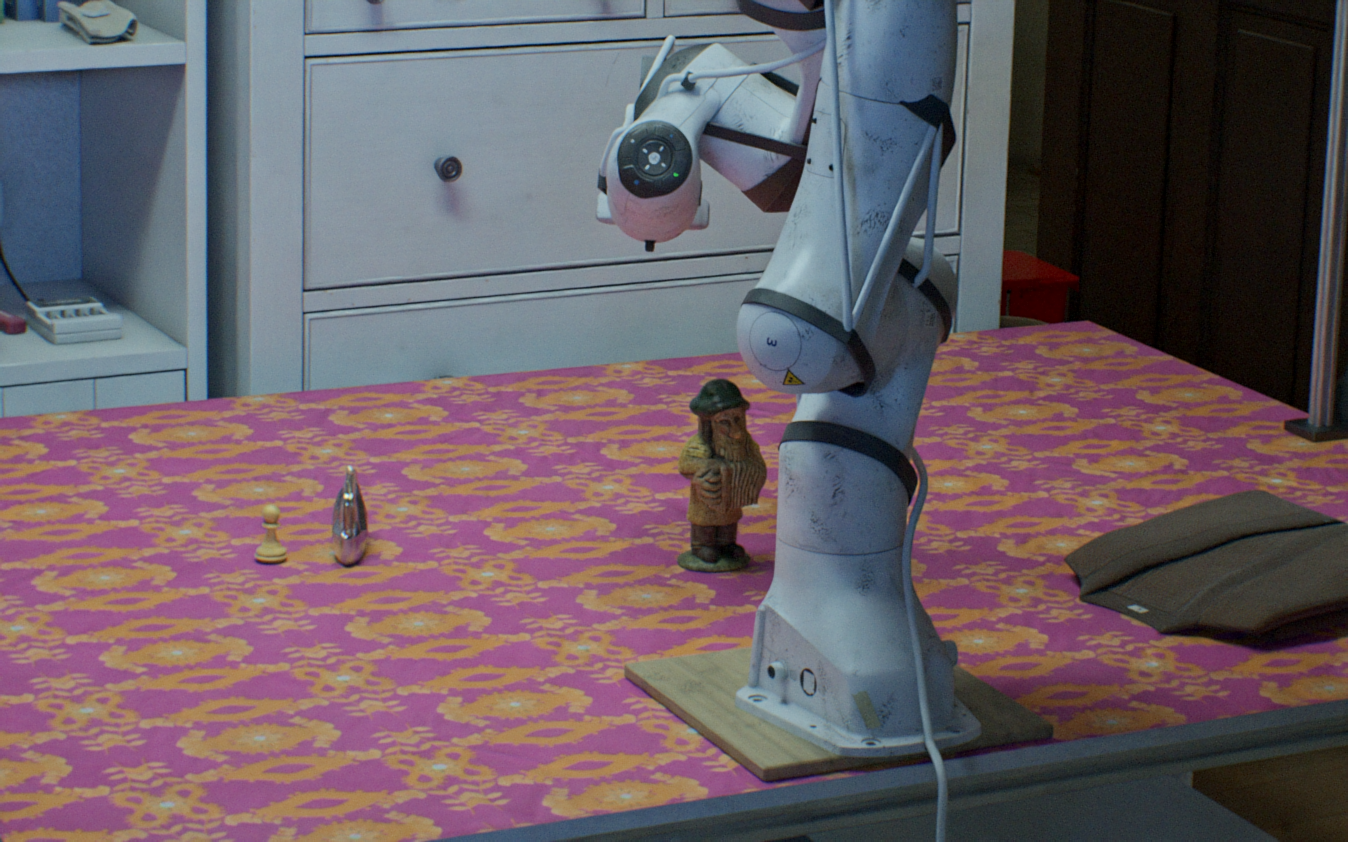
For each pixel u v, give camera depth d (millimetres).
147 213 4040
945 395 3974
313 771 2738
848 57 2752
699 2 4123
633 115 3164
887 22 2736
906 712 2806
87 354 3907
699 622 3139
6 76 4230
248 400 3841
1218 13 5971
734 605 3191
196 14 3872
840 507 2835
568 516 3450
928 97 2756
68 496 3453
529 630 3100
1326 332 3824
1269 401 3999
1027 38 9334
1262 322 5949
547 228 4085
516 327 4092
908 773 2799
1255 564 3238
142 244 4065
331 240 3948
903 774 2797
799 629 2845
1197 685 3016
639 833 2705
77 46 3822
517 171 4049
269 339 3932
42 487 3480
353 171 3944
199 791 2685
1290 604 3132
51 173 4285
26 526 3348
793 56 3004
